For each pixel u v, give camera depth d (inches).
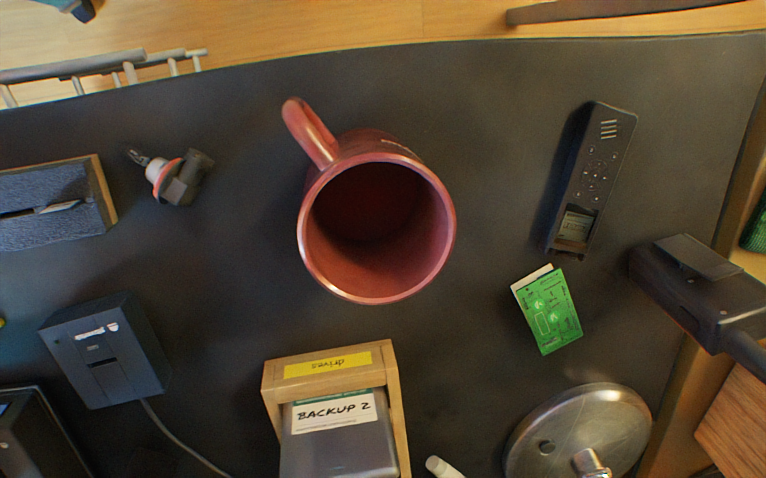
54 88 31.03
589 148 11.40
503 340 15.69
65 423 15.21
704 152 12.16
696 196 13.03
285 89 10.20
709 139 11.93
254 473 18.20
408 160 8.23
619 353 16.68
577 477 18.33
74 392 14.73
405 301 14.33
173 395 15.39
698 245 13.01
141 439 16.41
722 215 16.53
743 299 10.77
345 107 10.65
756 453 16.90
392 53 9.98
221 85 9.92
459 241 13.30
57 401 14.85
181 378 15.01
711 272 11.28
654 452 21.80
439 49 10.02
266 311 13.93
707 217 13.51
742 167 13.63
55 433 14.52
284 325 14.32
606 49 10.28
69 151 10.23
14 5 27.91
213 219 11.96
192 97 9.98
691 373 18.40
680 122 11.57
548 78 10.64
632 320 15.80
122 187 11.01
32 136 9.87
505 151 11.77
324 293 13.82
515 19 30.57
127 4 28.65
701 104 11.29
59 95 31.36
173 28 29.95
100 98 9.64
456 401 17.14
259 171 11.36
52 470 14.10
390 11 31.18
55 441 14.47
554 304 14.30
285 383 13.94
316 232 10.78
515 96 10.87
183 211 11.69
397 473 11.96
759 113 12.64
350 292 9.93
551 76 10.61
